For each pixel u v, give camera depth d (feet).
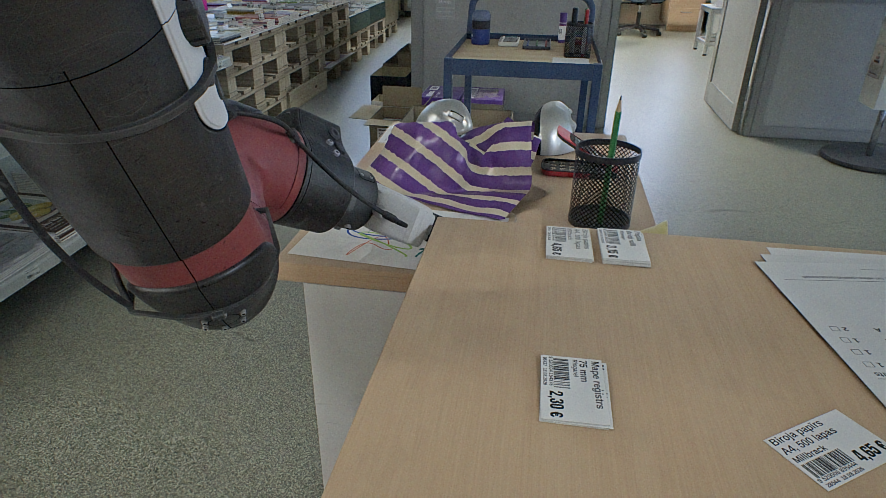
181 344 6.283
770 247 1.749
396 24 25.701
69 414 5.363
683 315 1.433
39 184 0.881
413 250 2.425
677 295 1.513
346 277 2.316
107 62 0.721
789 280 1.572
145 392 5.627
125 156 0.824
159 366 5.963
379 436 1.080
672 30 27.013
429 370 1.244
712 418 1.129
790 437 1.086
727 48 14.206
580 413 1.127
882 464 1.034
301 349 6.230
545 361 1.262
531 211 2.783
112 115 0.771
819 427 1.108
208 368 5.944
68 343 6.277
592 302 1.480
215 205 0.998
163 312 1.218
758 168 11.221
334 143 1.824
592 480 0.998
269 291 1.348
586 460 1.036
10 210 7.706
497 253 1.700
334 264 2.322
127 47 0.730
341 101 15.287
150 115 0.806
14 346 6.222
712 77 15.252
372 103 12.188
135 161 0.838
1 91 0.708
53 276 7.477
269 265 1.264
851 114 12.544
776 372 1.250
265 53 13.087
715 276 1.599
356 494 0.968
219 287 1.150
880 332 1.370
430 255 1.685
